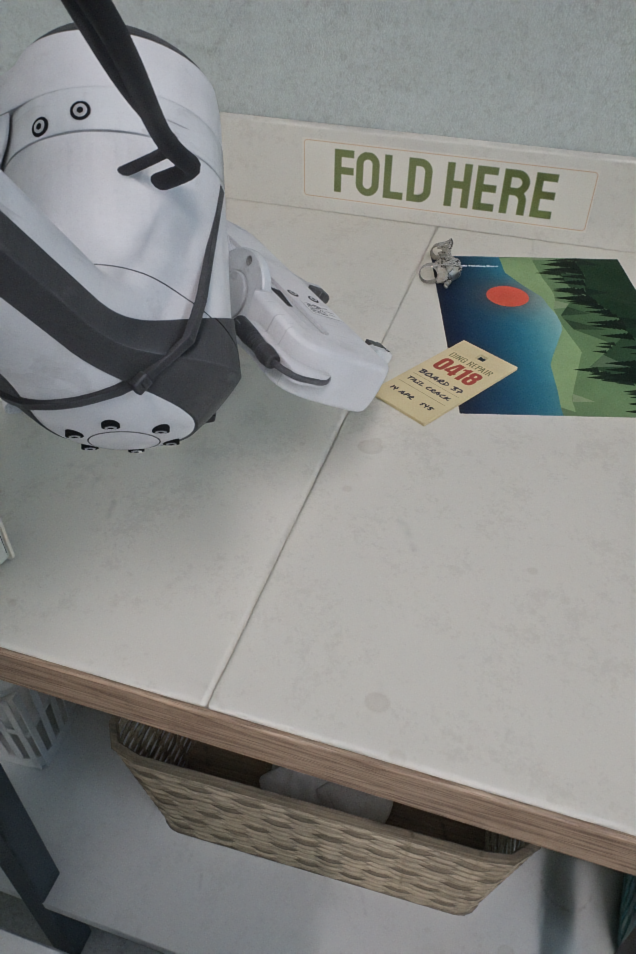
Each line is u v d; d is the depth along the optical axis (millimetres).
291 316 458
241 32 861
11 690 921
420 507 551
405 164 879
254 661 451
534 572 505
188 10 864
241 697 433
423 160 870
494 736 416
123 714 457
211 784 841
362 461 589
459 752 409
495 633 468
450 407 635
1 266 217
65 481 568
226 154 938
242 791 834
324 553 516
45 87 301
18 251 219
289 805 823
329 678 443
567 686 440
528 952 938
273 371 451
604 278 819
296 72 871
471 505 553
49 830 1044
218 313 315
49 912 1000
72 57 301
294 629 469
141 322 277
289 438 609
